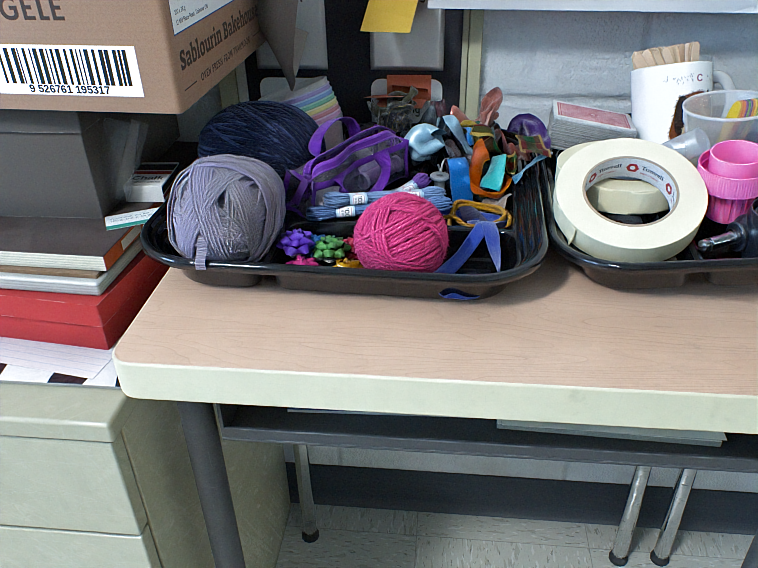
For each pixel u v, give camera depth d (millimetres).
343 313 564
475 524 1242
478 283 526
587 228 571
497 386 489
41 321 623
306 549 1203
